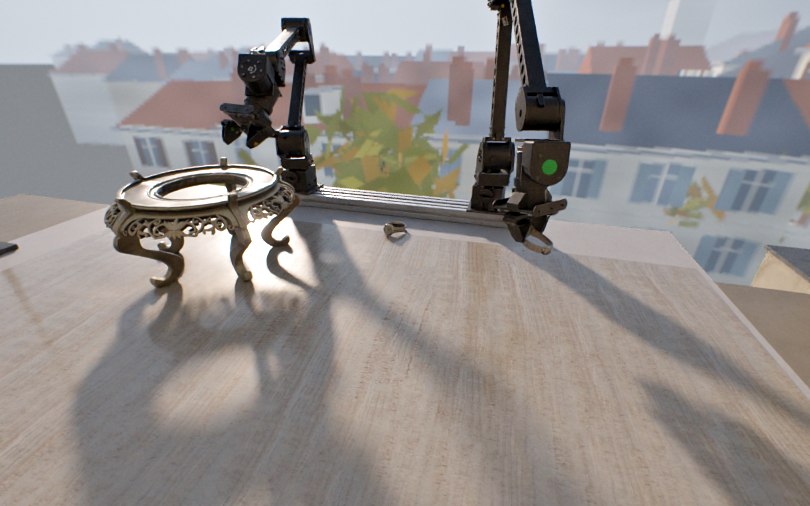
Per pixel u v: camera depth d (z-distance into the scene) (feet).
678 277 2.649
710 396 1.703
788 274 8.267
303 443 1.475
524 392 1.713
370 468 1.387
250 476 1.356
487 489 1.323
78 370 1.807
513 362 1.884
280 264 2.761
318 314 2.223
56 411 1.597
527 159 1.963
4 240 9.232
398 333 2.075
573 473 1.378
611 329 2.124
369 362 1.874
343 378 1.778
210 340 2.009
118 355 1.901
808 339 6.190
